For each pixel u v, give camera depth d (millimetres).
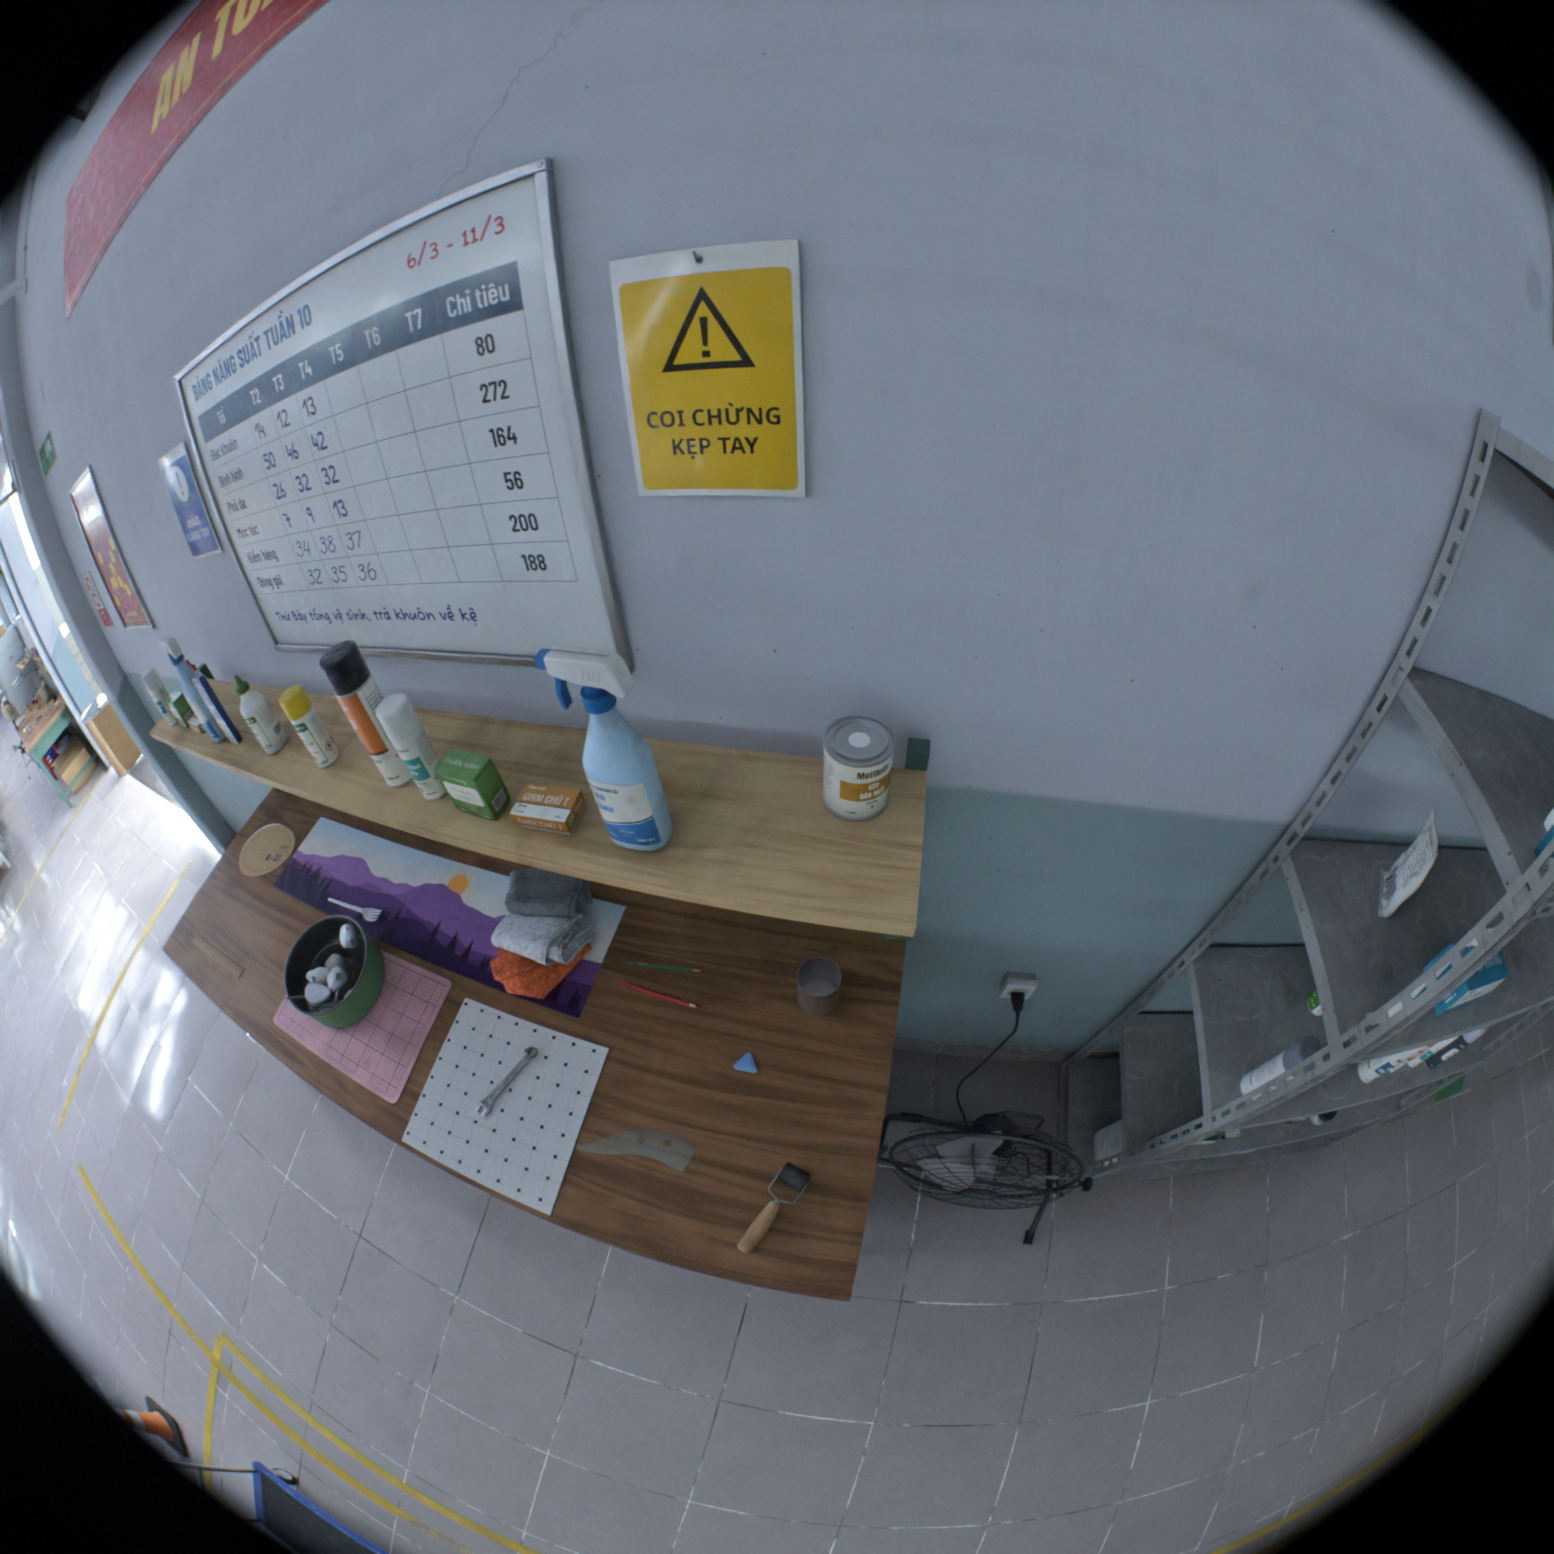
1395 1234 682
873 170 363
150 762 1756
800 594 704
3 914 1443
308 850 1266
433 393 578
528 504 676
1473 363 222
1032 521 576
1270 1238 943
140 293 390
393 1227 1147
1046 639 668
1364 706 581
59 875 1917
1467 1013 422
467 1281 1067
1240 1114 665
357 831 1322
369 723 700
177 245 346
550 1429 716
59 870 1950
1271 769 702
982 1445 680
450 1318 952
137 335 459
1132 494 522
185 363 530
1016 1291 1069
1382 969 547
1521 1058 821
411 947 1078
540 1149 790
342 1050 875
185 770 1889
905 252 417
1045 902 1023
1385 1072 630
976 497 574
